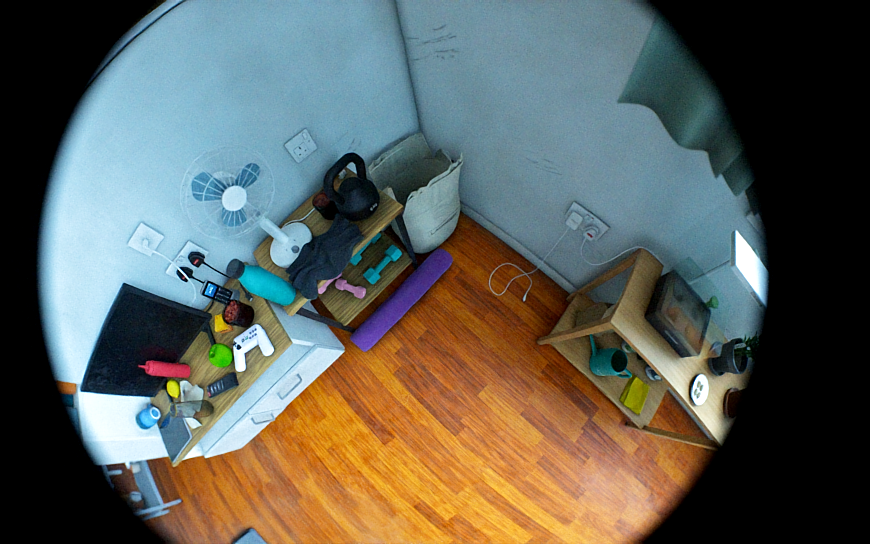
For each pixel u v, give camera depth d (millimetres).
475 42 441
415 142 879
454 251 1163
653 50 116
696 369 293
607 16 180
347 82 587
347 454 867
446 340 1005
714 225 248
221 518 724
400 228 790
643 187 385
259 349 595
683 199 300
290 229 701
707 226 268
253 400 704
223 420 686
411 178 1055
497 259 1103
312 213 751
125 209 334
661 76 146
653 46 111
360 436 896
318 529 701
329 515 736
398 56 618
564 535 494
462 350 974
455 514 672
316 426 942
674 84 137
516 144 644
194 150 411
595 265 717
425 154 948
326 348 809
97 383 315
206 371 598
